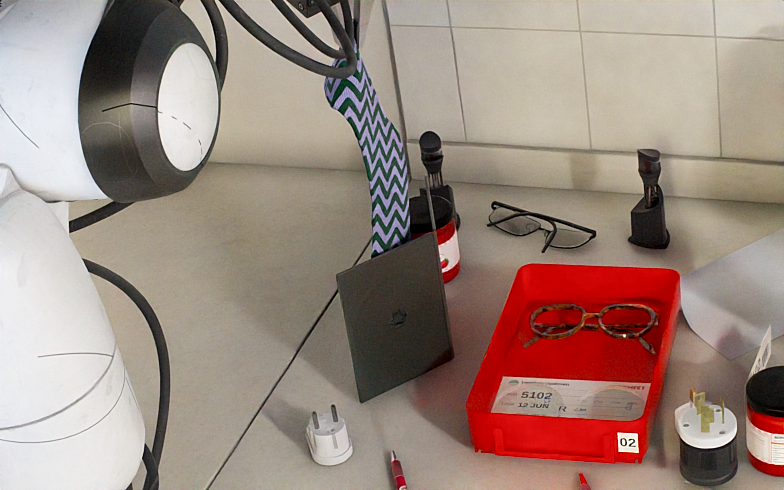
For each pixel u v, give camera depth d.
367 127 1.485
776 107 1.740
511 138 1.884
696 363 1.575
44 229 0.849
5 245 0.830
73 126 0.835
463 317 1.699
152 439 1.596
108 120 0.826
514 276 1.750
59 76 0.835
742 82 1.739
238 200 1.974
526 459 1.491
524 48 1.813
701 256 1.730
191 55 0.856
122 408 0.912
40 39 0.847
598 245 1.777
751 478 1.422
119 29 0.839
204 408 1.628
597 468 1.466
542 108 1.847
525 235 1.816
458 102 1.883
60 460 0.885
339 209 1.921
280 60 1.949
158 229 1.942
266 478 1.521
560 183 1.884
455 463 1.501
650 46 1.755
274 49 0.954
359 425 1.570
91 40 0.836
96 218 0.946
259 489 1.509
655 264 1.730
